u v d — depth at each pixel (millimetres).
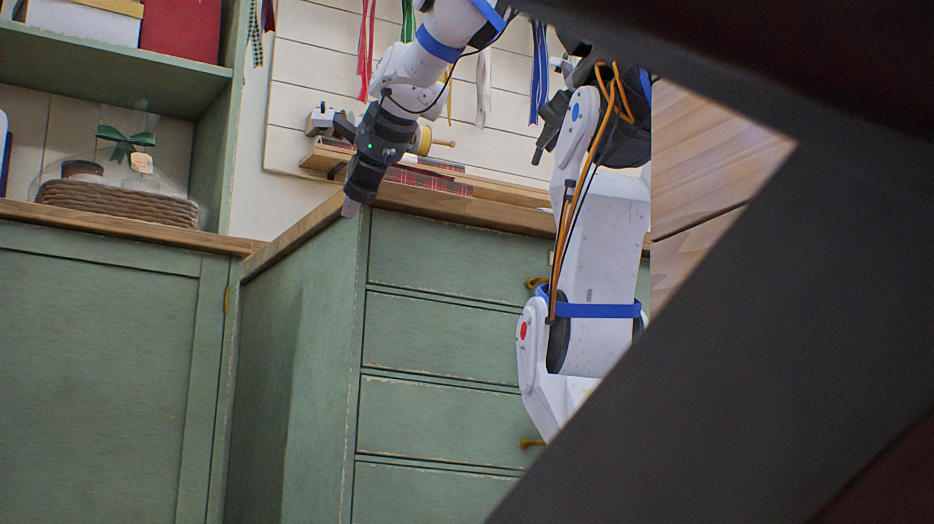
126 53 2683
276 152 3091
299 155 3115
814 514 162
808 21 114
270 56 3161
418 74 2071
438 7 1933
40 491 2324
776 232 176
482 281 2458
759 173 810
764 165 807
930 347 153
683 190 882
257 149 3095
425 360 2373
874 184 164
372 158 2216
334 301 2424
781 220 175
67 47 2660
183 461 2437
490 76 3302
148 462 2416
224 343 2519
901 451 156
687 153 885
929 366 152
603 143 2008
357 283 2347
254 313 2881
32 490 2318
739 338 178
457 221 2465
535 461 209
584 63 2090
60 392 2375
